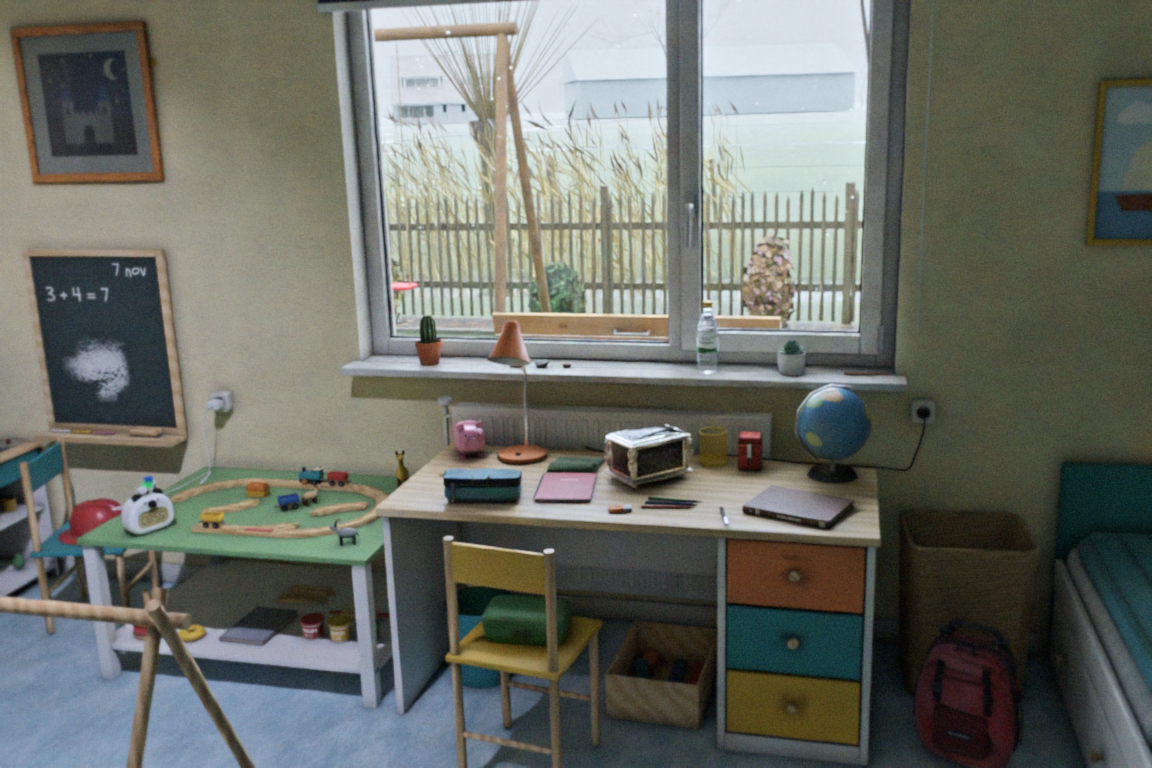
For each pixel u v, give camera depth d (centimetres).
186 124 355.5
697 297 337.0
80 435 381.8
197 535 320.2
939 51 296.6
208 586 368.4
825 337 330.6
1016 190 300.5
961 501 325.1
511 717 304.4
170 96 354.4
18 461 388.4
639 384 340.2
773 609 272.8
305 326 363.2
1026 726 292.3
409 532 307.3
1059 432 313.5
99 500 364.9
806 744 279.8
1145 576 275.5
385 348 369.1
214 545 312.2
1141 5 282.5
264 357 369.8
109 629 329.0
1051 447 315.1
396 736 296.8
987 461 320.4
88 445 396.1
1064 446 314.1
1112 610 265.7
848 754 277.7
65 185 371.9
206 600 357.7
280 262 359.6
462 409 344.2
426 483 308.6
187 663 179.2
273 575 375.6
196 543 314.1
